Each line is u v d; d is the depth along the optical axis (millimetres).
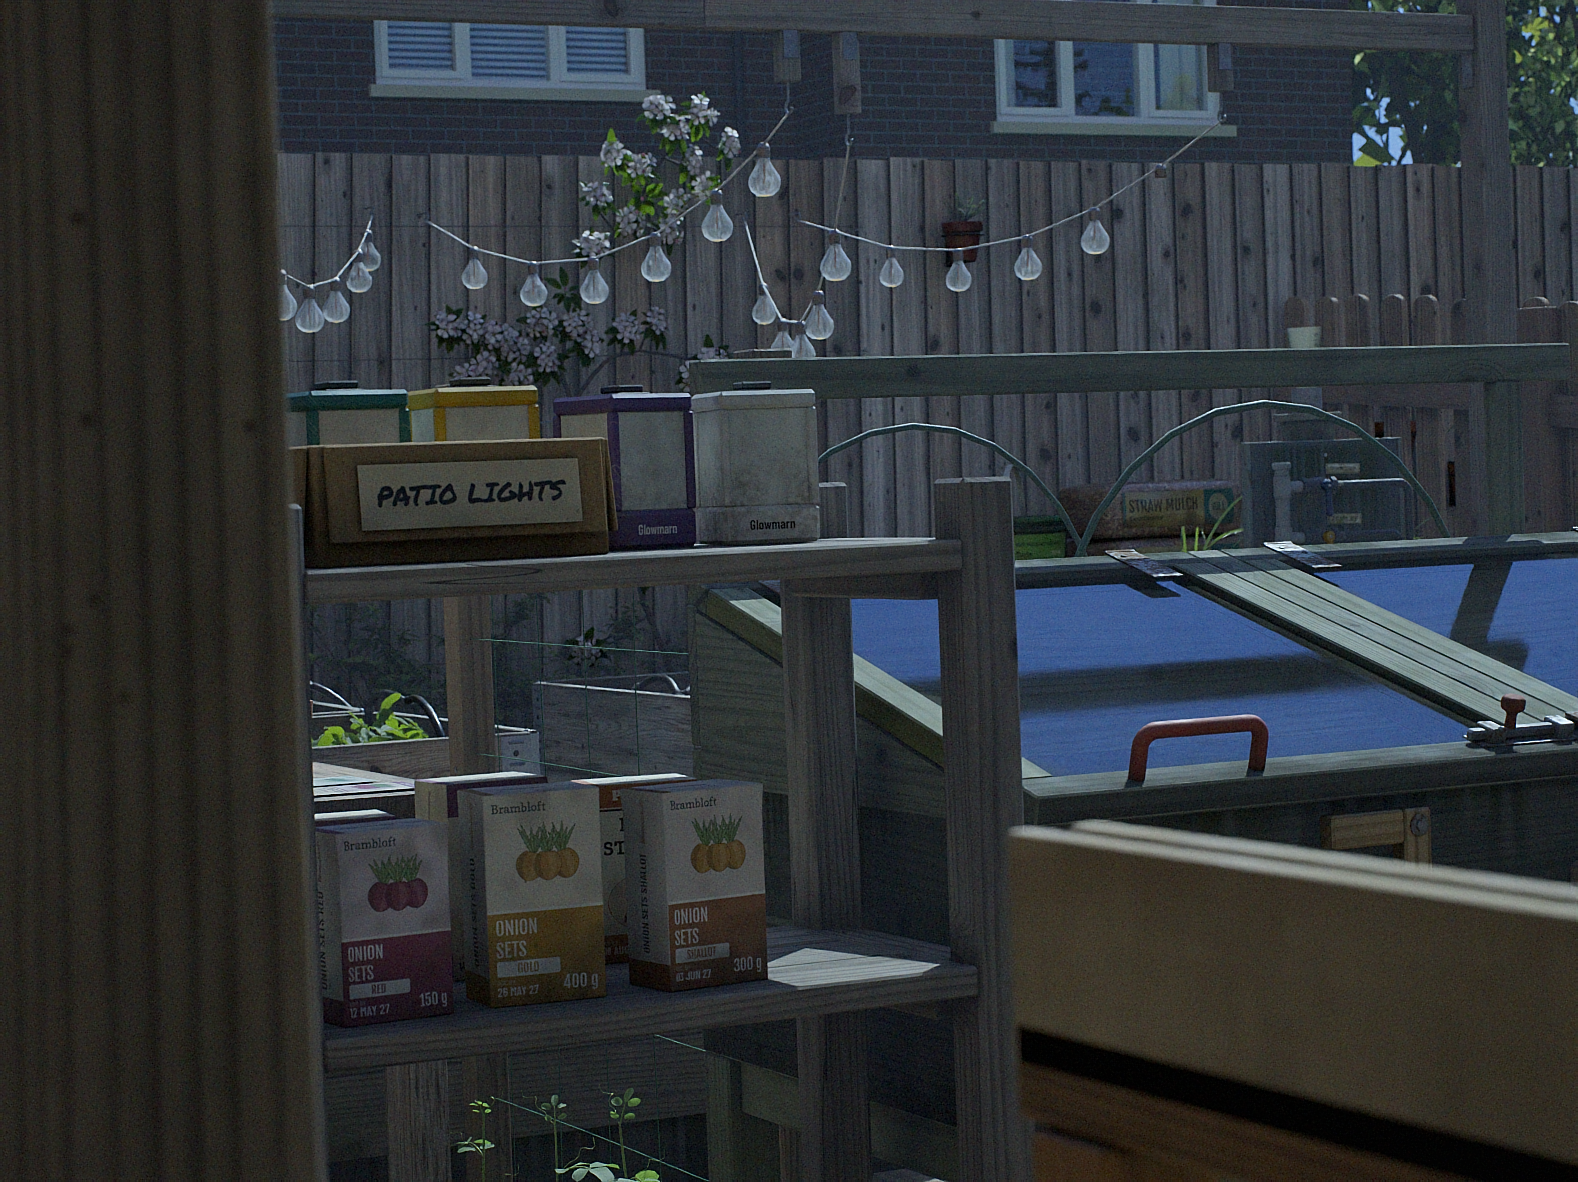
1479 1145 597
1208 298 9330
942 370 2881
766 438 2304
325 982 2060
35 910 693
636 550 2269
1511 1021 587
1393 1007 617
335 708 7024
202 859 709
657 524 2275
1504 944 588
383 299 8235
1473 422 6715
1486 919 592
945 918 2371
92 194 697
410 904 2065
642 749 7110
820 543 2236
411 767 5981
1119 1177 705
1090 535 3182
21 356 691
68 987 697
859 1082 2424
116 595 700
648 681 7647
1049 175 9098
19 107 690
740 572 2119
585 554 2136
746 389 2319
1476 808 2444
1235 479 9385
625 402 2258
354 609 8013
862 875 2478
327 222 8158
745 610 2639
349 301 8196
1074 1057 717
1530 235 9849
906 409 8897
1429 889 611
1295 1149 647
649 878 2146
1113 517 8792
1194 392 9316
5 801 690
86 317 697
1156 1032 688
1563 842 2481
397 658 8249
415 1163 2973
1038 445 9086
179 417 706
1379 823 2381
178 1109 708
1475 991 595
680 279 8601
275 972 717
